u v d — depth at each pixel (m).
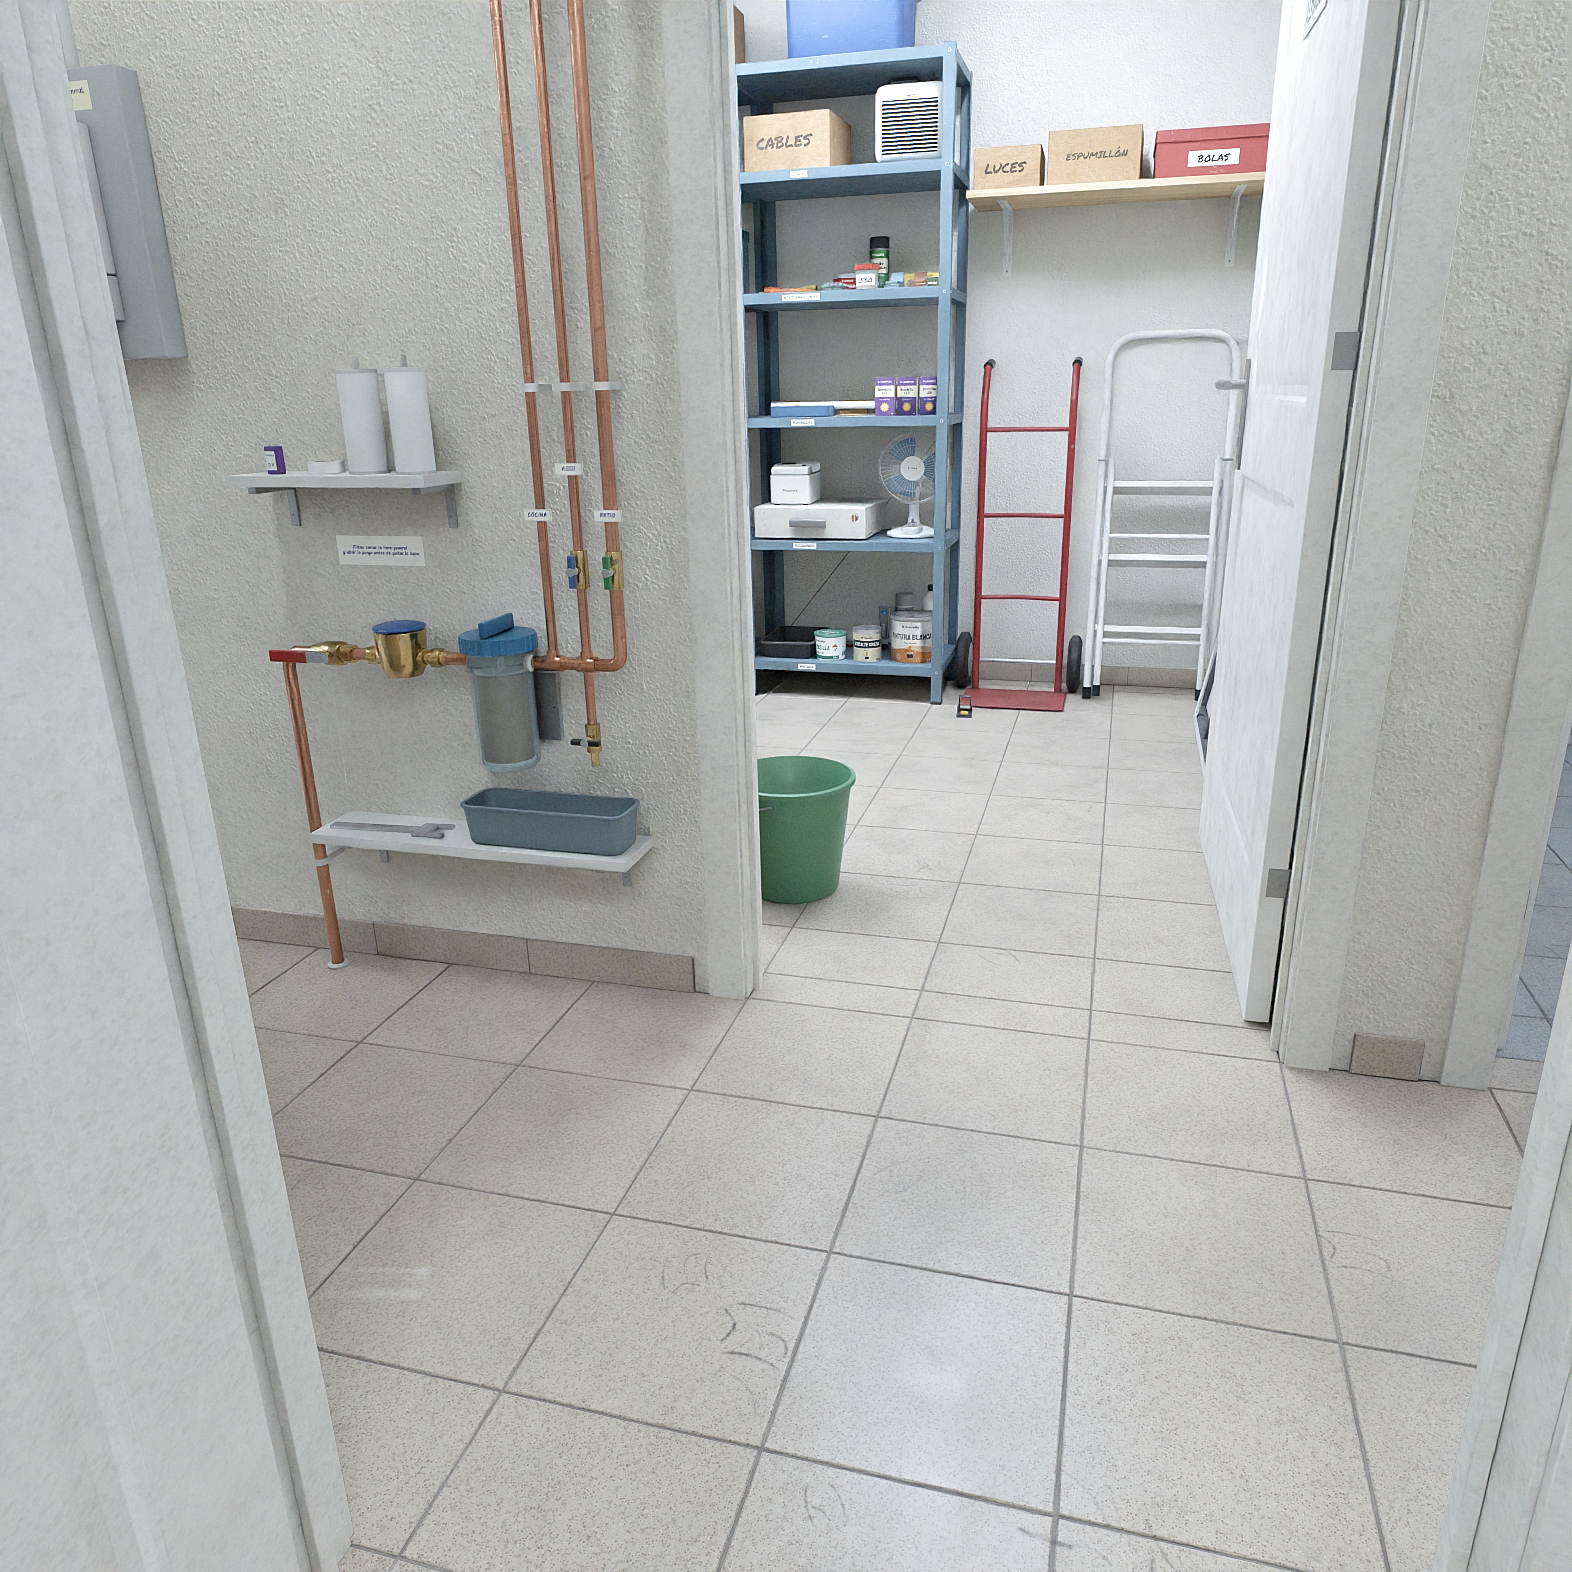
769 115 3.584
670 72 1.628
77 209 0.729
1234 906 2.161
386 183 1.799
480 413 1.879
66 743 0.692
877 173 3.519
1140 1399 1.257
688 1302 1.403
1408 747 1.665
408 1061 1.924
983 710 3.922
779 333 4.136
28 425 0.654
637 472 1.840
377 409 1.861
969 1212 1.546
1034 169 3.513
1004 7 3.636
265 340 1.939
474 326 1.835
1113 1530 1.117
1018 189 3.504
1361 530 1.582
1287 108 2.108
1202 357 3.803
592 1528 1.127
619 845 1.952
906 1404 1.257
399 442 1.833
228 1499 0.872
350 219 1.833
